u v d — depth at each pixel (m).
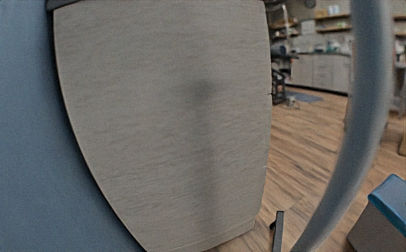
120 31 0.212
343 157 0.103
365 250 0.207
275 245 0.369
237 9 0.272
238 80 0.315
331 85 2.433
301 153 0.989
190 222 0.381
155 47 0.241
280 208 0.602
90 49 0.201
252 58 0.314
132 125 0.261
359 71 0.078
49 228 0.095
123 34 0.216
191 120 0.300
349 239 0.303
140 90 0.251
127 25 0.213
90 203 0.221
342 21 2.071
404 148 0.500
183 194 0.342
